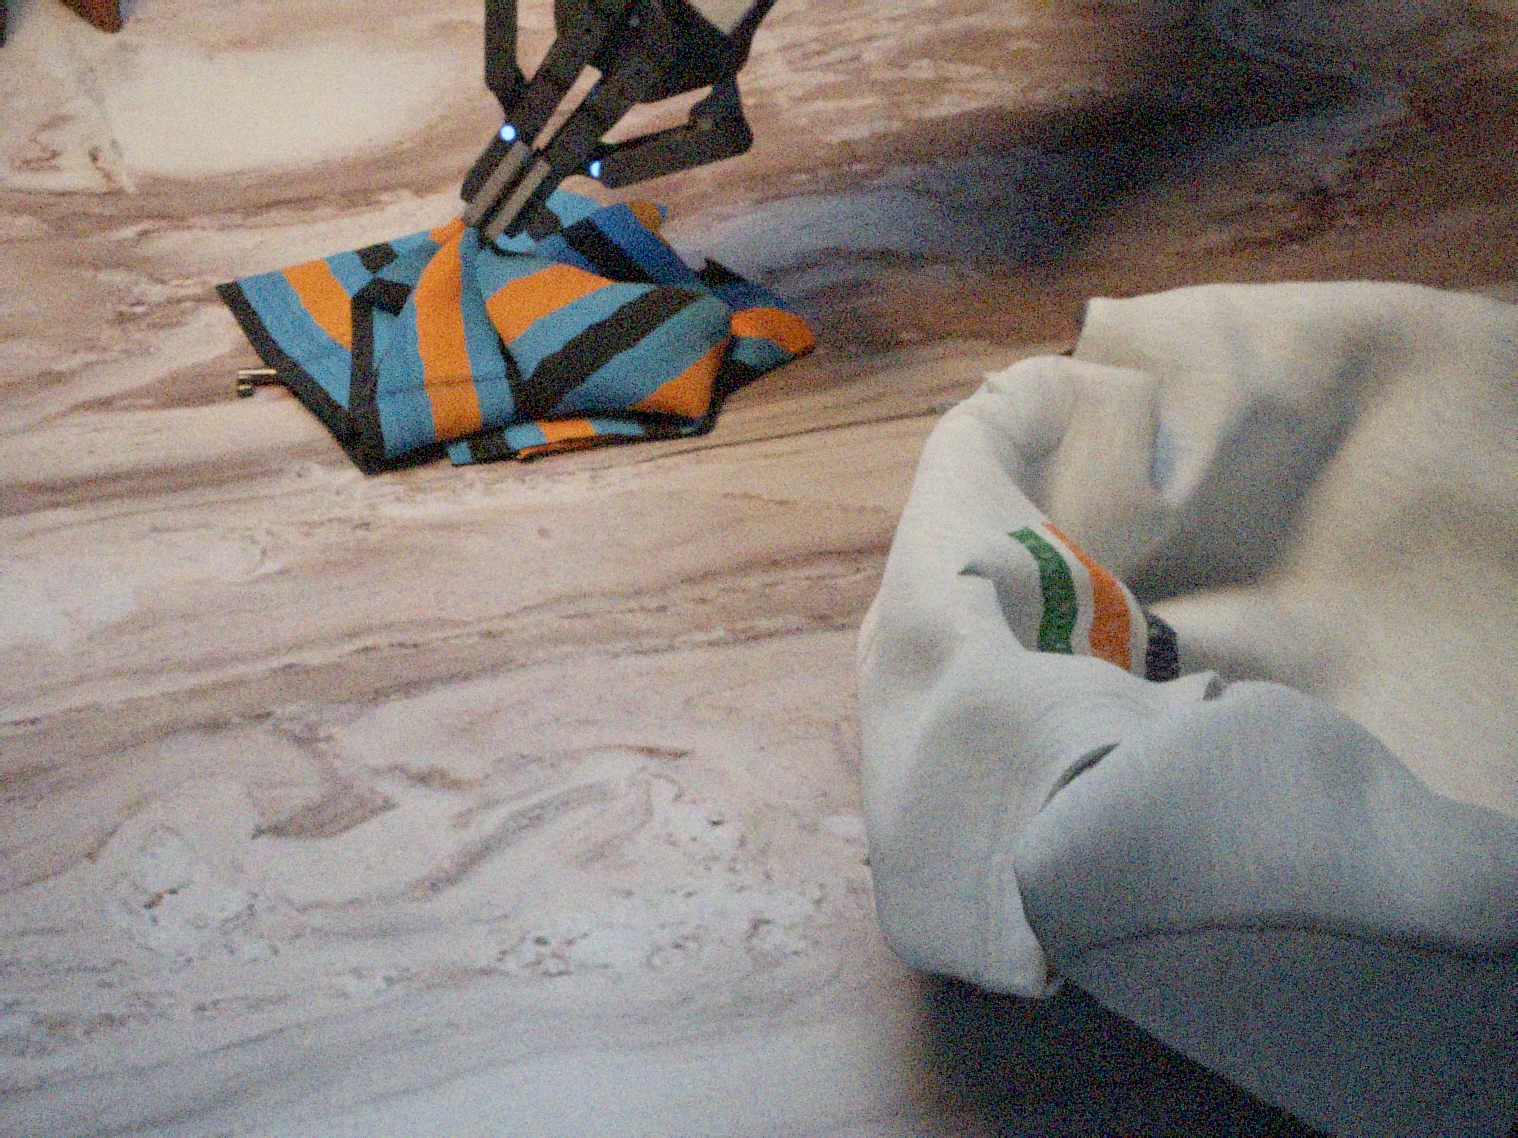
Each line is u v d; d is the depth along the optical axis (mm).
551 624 753
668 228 924
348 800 695
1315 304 654
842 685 732
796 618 755
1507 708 640
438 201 939
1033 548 587
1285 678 646
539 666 739
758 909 663
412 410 803
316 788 699
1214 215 925
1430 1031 513
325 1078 620
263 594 764
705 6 697
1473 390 649
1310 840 498
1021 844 504
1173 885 502
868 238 918
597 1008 637
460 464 815
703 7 697
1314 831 499
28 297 889
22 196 940
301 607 760
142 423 832
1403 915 494
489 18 778
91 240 917
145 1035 631
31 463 815
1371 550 667
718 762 707
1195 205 931
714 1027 632
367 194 943
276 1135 607
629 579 770
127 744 713
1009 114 983
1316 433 669
